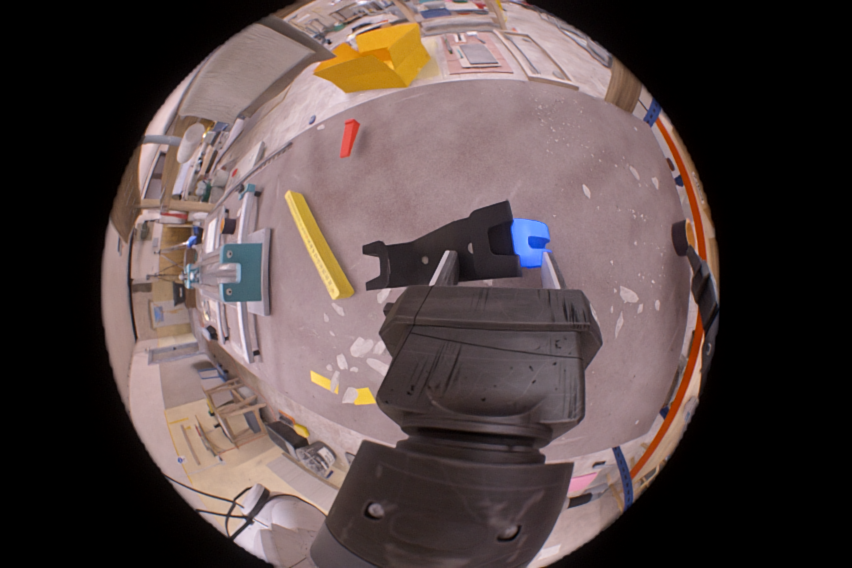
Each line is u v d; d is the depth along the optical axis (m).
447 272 0.141
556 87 0.163
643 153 0.111
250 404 1.992
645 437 0.424
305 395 0.395
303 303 0.369
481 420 0.052
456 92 0.237
